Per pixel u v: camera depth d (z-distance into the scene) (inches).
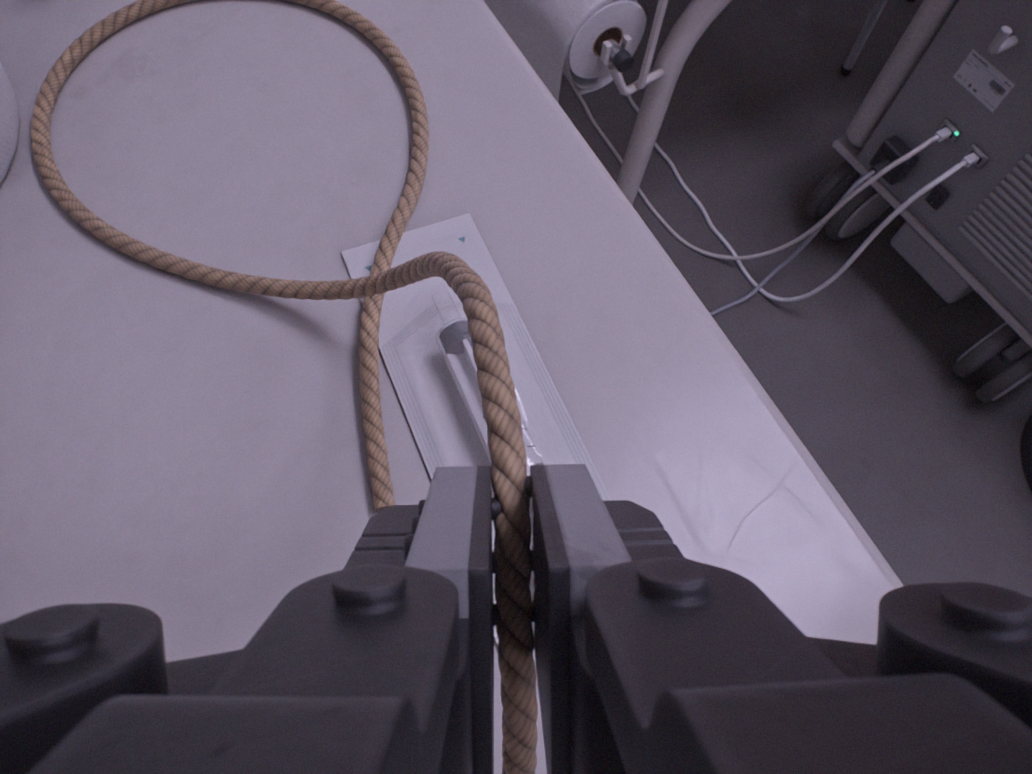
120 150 7.87
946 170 40.85
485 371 3.76
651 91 41.83
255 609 5.94
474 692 2.39
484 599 2.35
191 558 6.09
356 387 6.84
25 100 8.10
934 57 38.48
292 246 7.47
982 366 48.12
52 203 7.53
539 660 3.10
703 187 53.26
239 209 7.63
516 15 38.51
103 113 8.08
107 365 6.79
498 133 8.27
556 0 35.39
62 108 8.08
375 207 7.73
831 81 58.80
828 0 63.13
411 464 6.55
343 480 6.45
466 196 7.86
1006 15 34.49
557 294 7.40
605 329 7.26
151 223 7.49
